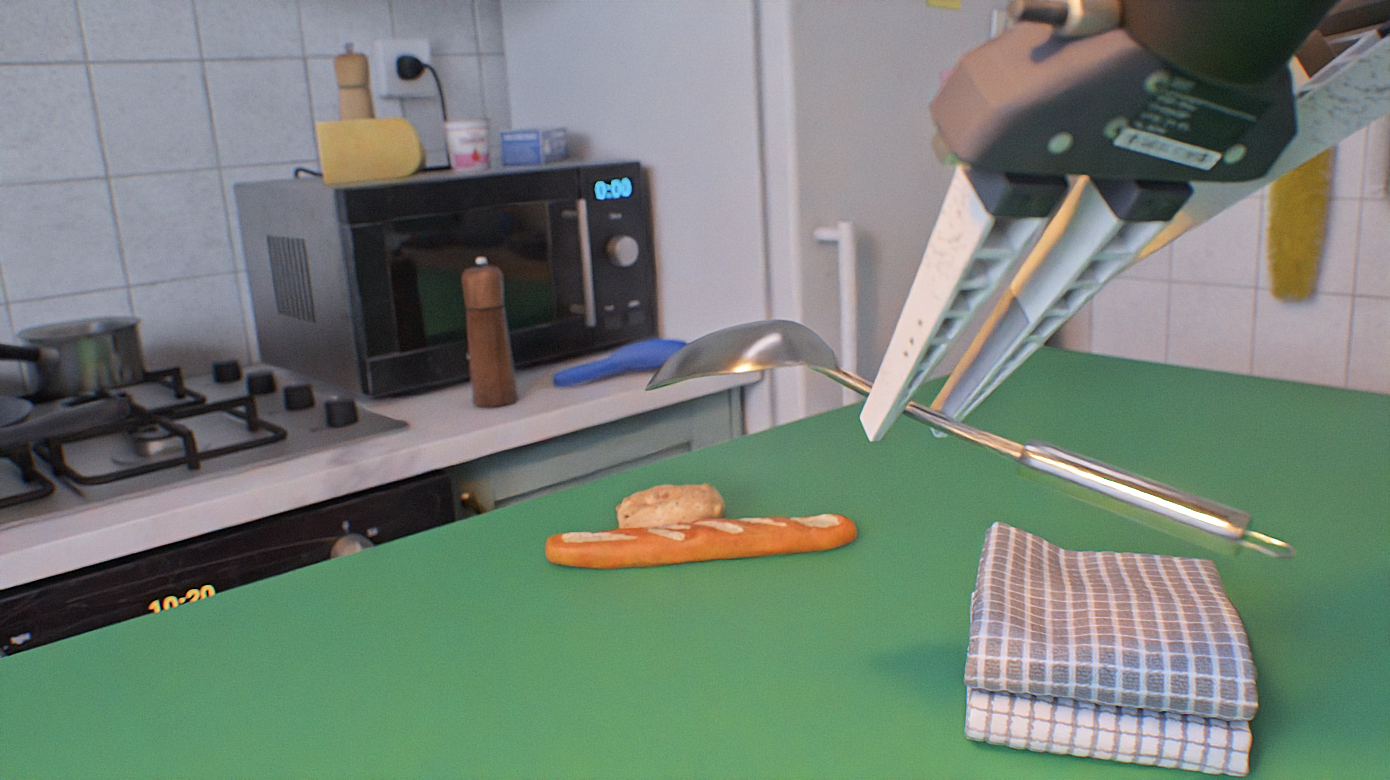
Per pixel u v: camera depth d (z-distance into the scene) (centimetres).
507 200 150.7
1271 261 179.6
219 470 118.6
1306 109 36.9
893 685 71.3
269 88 169.8
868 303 162.3
